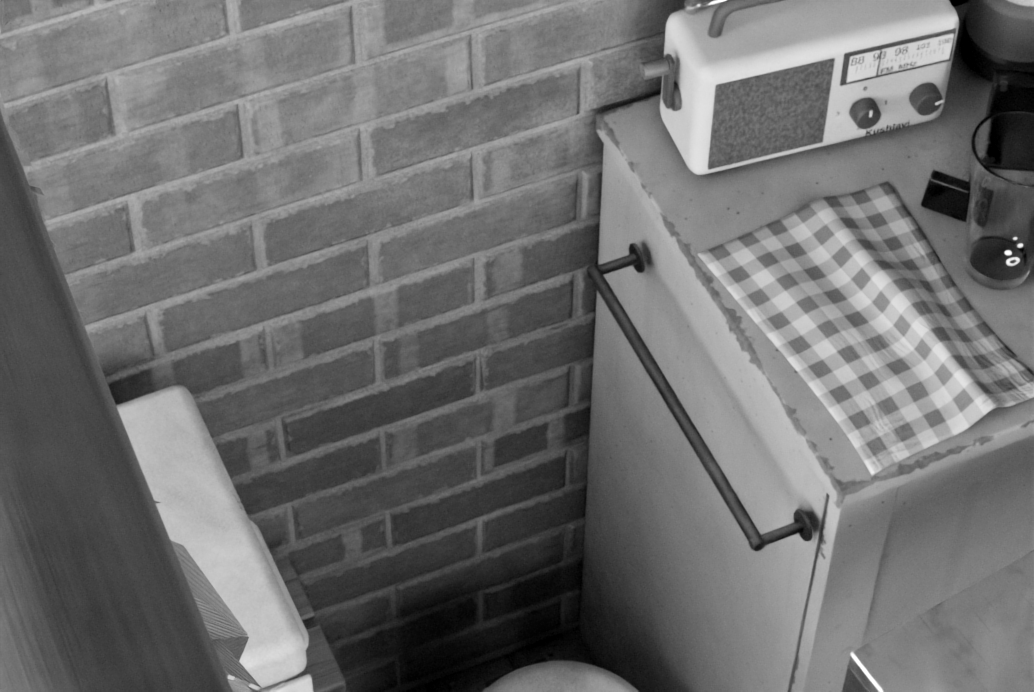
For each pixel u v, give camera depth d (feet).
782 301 6.143
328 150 6.314
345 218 6.547
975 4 6.595
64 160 5.933
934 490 6.027
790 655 6.578
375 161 6.424
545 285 7.170
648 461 7.299
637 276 6.834
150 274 6.382
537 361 7.434
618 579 8.056
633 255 6.649
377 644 8.308
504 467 7.805
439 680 8.683
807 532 6.015
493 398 7.485
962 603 5.508
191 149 6.092
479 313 7.123
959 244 6.298
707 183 6.449
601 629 8.484
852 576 6.189
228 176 6.226
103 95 5.818
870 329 6.093
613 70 6.552
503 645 8.682
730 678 7.183
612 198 6.828
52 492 0.599
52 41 5.612
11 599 0.578
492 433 7.647
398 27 6.076
